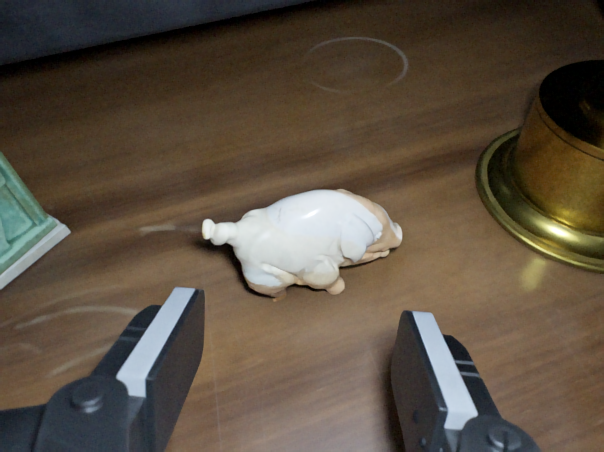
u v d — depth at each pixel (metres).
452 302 0.179
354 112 0.265
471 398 0.088
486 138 0.244
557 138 0.175
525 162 0.197
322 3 0.364
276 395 0.159
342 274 0.191
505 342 0.167
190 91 0.289
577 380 0.157
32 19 0.187
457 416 0.079
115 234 0.213
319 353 0.168
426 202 0.215
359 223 0.156
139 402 0.078
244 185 0.230
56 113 0.281
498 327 0.171
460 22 0.331
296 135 0.254
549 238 0.193
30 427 0.071
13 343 0.178
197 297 0.106
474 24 0.328
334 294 0.183
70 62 0.322
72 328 0.181
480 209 0.211
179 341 0.094
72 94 0.294
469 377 0.094
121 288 0.192
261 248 0.154
